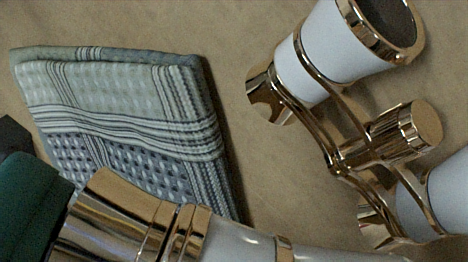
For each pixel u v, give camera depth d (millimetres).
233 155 201
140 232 52
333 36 102
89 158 263
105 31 206
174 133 183
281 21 144
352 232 182
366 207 142
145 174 222
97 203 52
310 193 184
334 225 186
